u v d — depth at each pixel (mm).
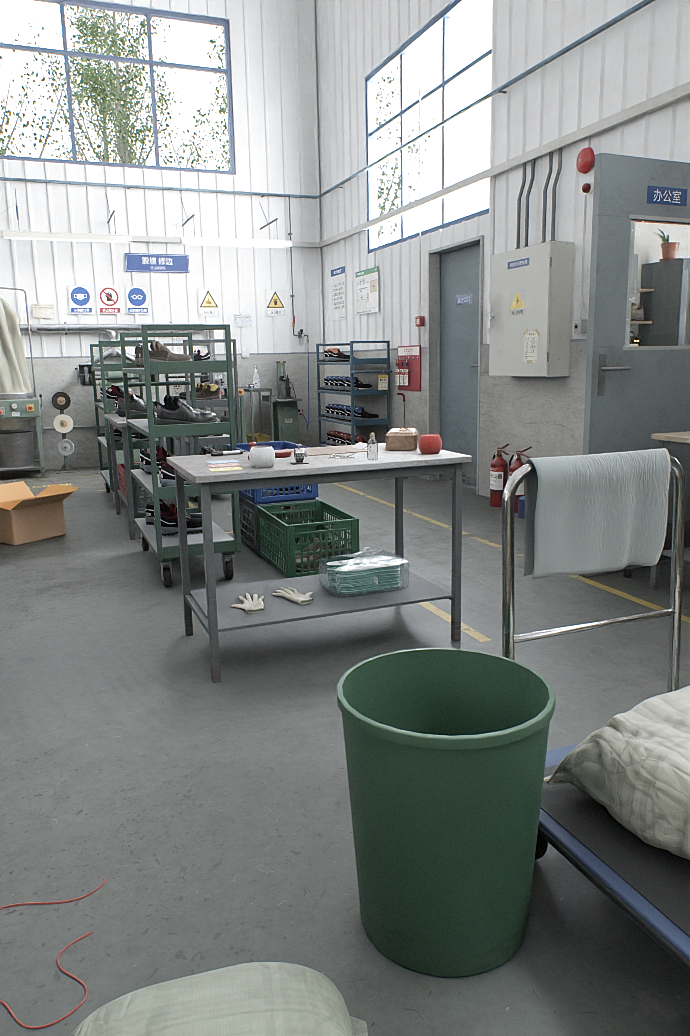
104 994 1393
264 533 4488
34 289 8163
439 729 1690
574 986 1388
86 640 3188
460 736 1279
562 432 5286
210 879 1697
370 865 1435
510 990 1382
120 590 3885
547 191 5224
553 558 1696
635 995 1366
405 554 4477
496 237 5834
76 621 3428
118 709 2543
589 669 2785
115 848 1813
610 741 1483
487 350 6061
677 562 1847
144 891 1663
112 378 6838
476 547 4606
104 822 1917
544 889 1642
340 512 4268
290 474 2676
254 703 2566
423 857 1350
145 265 8507
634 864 1410
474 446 6574
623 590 3706
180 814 1944
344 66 8142
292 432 9090
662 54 4207
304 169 8983
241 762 2190
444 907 1368
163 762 2199
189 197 8571
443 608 3498
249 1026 1024
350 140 8158
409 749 1304
